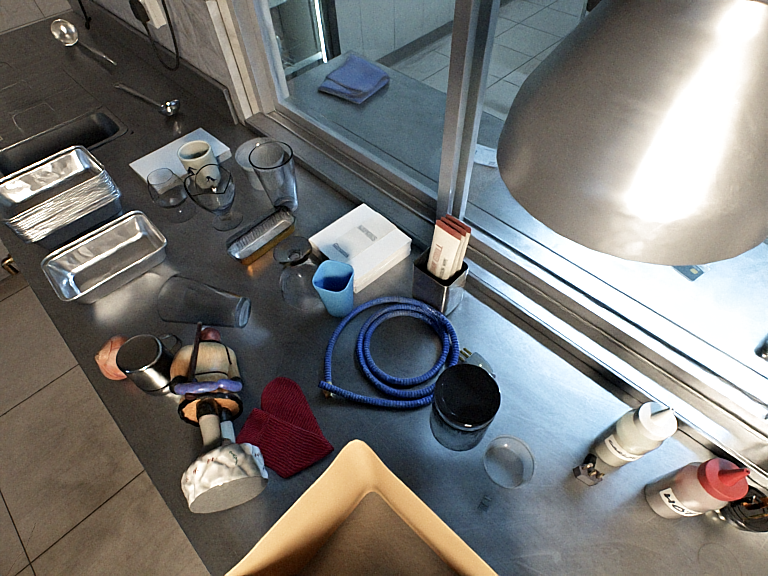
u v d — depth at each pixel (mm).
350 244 822
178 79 1250
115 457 1528
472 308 780
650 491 578
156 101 1232
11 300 1958
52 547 1370
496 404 537
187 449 650
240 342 756
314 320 777
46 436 1582
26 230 829
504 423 656
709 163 194
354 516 589
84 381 1707
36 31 1536
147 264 841
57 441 1570
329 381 692
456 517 584
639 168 203
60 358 1772
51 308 814
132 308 808
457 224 657
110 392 709
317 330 765
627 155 204
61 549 1366
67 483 1482
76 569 1332
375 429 658
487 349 731
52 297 830
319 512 460
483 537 569
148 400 699
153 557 1344
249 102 1106
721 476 472
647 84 192
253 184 1004
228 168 1042
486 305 783
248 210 953
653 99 193
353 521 585
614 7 205
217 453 548
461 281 713
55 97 1255
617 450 572
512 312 782
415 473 619
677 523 570
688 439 633
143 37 1254
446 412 534
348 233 839
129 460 1520
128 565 1333
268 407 679
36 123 1178
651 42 189
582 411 663
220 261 868
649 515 577
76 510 1431
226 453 550
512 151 257
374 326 753
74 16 1601
